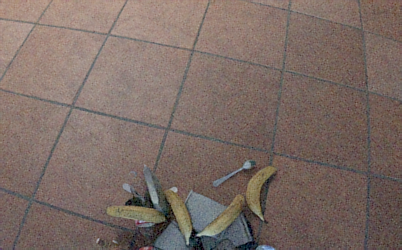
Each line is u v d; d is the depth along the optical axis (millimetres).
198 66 1079
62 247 788
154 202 758
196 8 1211
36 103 988
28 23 1156
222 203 867
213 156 931
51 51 1090
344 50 1150
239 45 1132
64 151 917
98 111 985
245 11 1217
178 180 893
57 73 1046
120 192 870
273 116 1001
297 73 1087
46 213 828
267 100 1028
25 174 876
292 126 988
